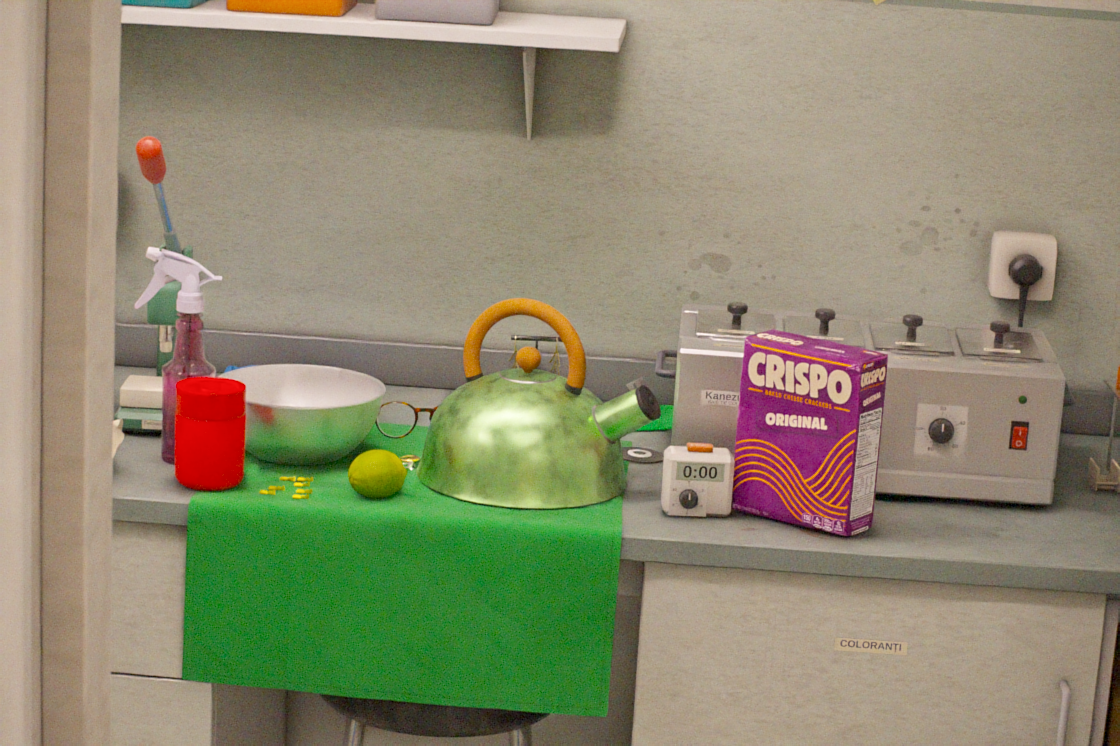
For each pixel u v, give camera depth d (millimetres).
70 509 642
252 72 3523
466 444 3087
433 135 3525
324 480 3139
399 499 3075
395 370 3590
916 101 3466
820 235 3519
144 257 3595
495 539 3007
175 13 3294
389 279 3577
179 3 3321
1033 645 3017
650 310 3561
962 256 3511
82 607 648
